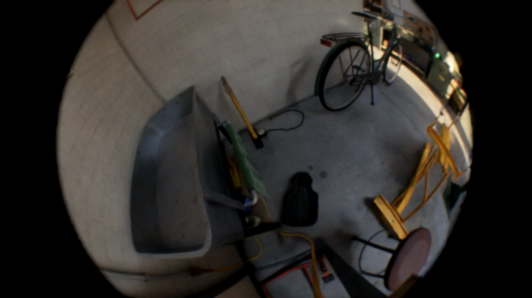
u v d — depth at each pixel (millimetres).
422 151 656
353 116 1121
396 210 527
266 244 776
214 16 535
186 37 569
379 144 897
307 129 1192
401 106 979
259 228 427
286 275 604
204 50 697
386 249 280
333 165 953
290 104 1392
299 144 1136
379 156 849
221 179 376
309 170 993
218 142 542
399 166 729
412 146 738
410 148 742
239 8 544
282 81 1138
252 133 1211
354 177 850
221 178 380
